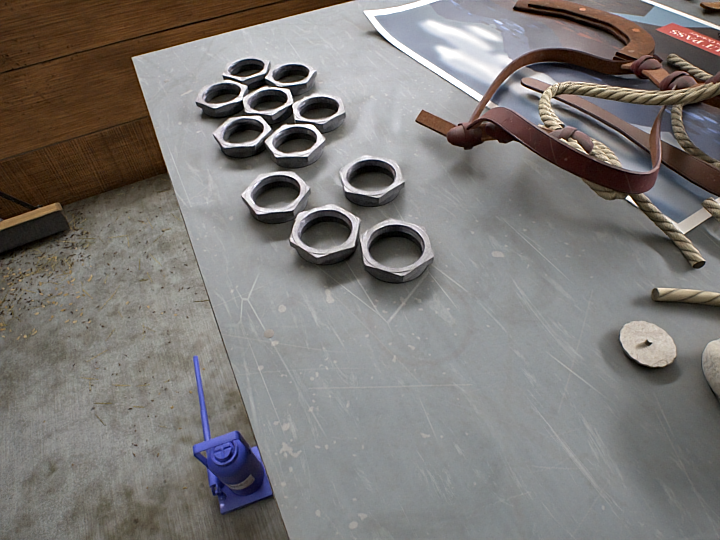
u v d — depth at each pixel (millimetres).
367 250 332
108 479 1165
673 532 222
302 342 303
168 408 1278
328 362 292
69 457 1206
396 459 252
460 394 274
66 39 1453
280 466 254
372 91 494
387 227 347
